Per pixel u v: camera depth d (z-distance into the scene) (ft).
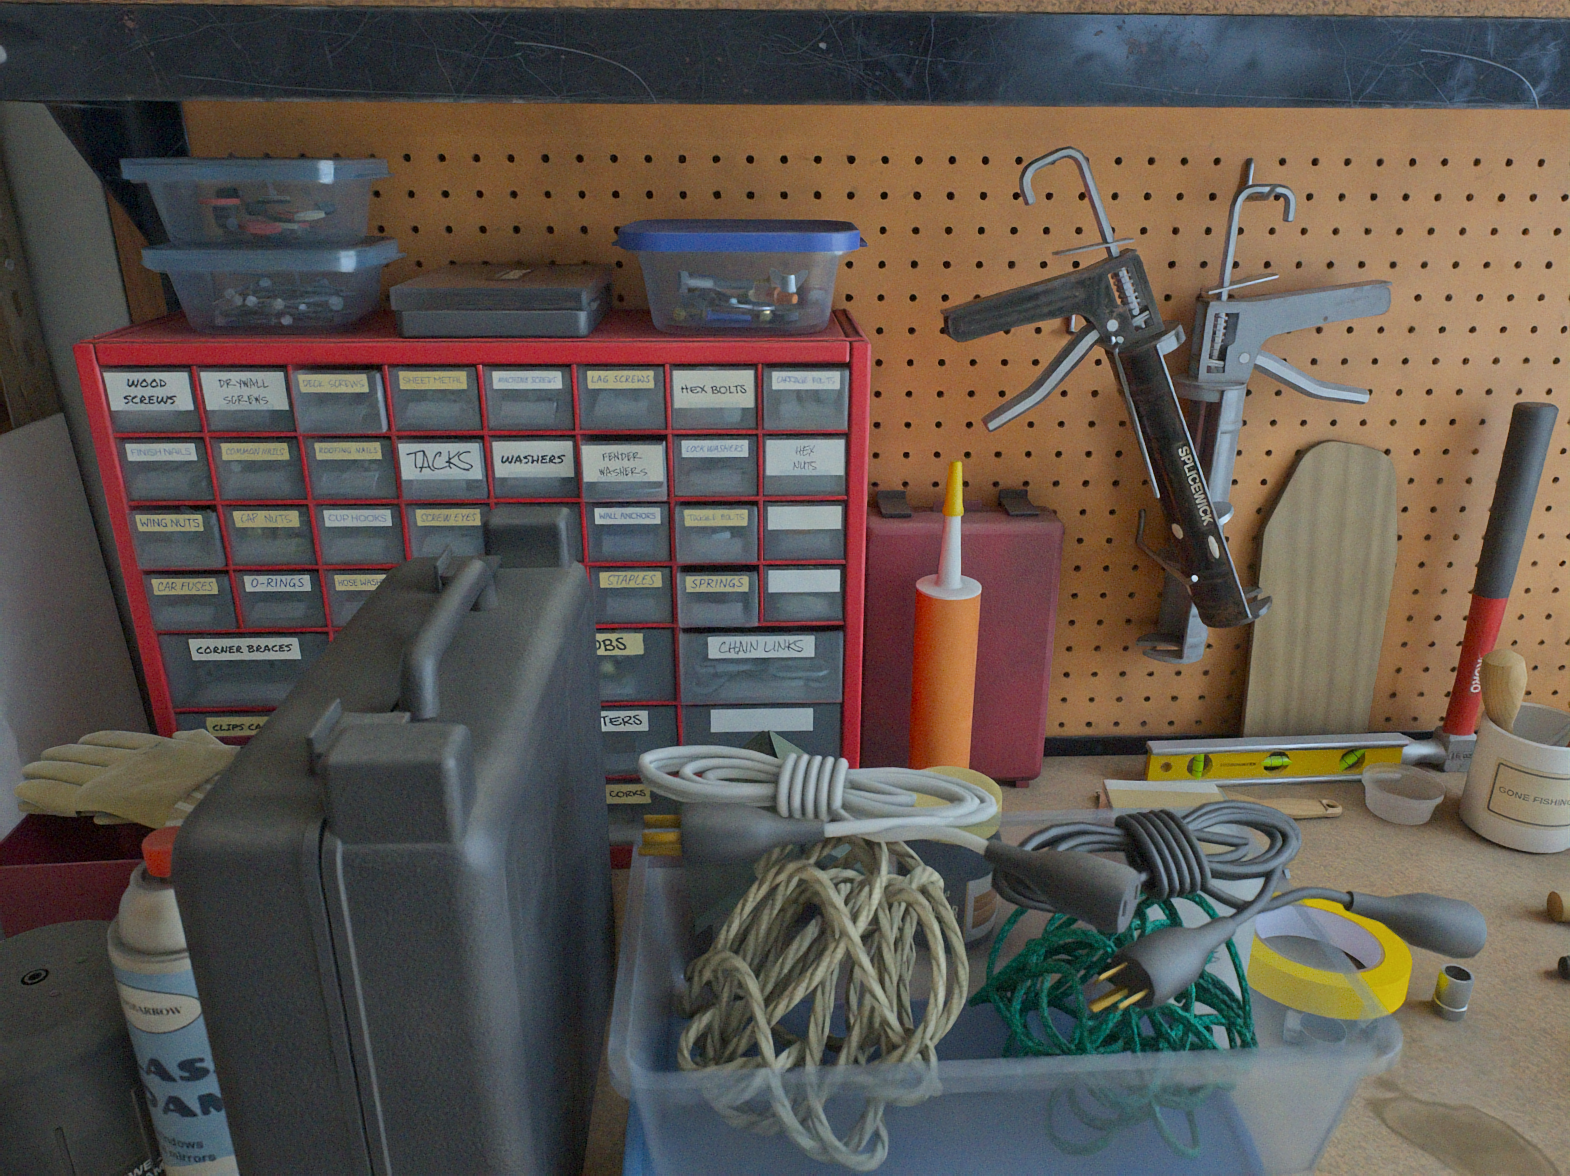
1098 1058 1.642
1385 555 3.179
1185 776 3.242
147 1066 1.606
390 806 1.280
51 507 2.983
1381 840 3.004
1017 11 2.153
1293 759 3.249
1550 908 2.707
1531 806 2.896
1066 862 1.453
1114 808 2.364
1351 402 2.953
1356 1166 2.042
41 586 2.927
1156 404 2.672
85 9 2.092
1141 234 3.094
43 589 2.934
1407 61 2.219
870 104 2.207
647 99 2.187
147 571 2.554
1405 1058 2.284
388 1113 1.424
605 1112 2.148
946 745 2.891
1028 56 2.187
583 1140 1.975
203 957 1.335
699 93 2.187
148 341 2.363
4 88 2.133
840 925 1.582
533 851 1.548
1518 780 2.896
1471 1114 2.153
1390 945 2.469
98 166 2.539
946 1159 1.698
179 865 1.297
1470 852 2.954
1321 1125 2.127
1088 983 2.485
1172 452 2.712
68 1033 1.719
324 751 1.390
